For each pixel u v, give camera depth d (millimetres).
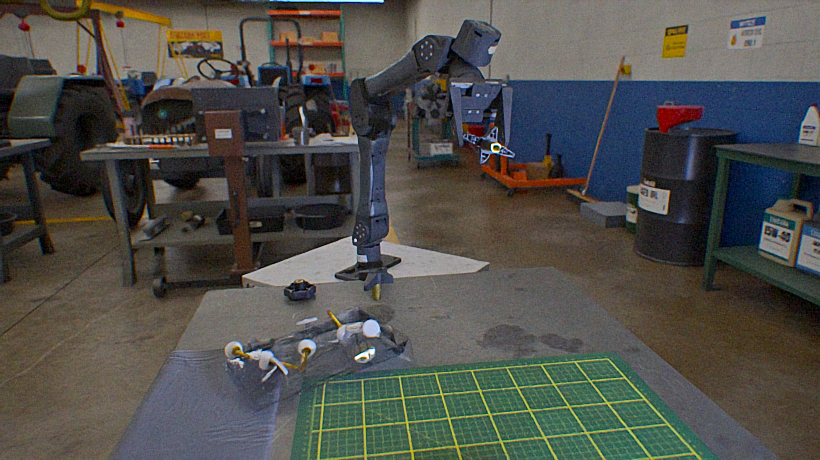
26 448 1829
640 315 2816
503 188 6082
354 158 3367
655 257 3622
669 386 689
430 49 1003
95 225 4665
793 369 2283
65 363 2381
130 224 4540
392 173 7106
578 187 5980
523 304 943
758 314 2814
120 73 17778
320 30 18501
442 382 699
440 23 12911
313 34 18496
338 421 621
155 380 708
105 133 6111
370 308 932
